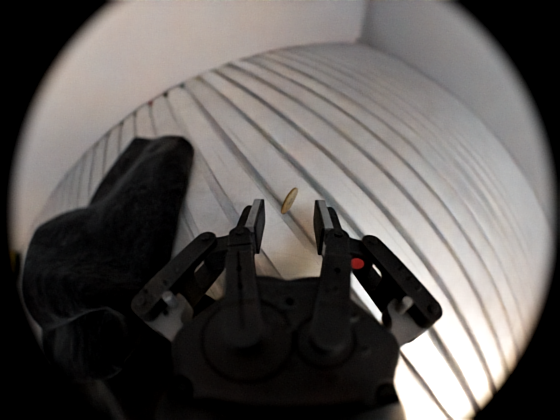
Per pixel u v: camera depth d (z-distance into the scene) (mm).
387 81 283
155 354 94
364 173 178
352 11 302
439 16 157
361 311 59
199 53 263
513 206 156
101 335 65
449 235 147
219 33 245
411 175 178
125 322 73
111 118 239
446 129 222
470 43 147
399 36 310
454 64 236
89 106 180
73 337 52
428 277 132
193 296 81
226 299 58
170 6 137
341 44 394
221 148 198
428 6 155
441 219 155
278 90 258
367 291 89
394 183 182
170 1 127
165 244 132
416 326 54
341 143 196
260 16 248
